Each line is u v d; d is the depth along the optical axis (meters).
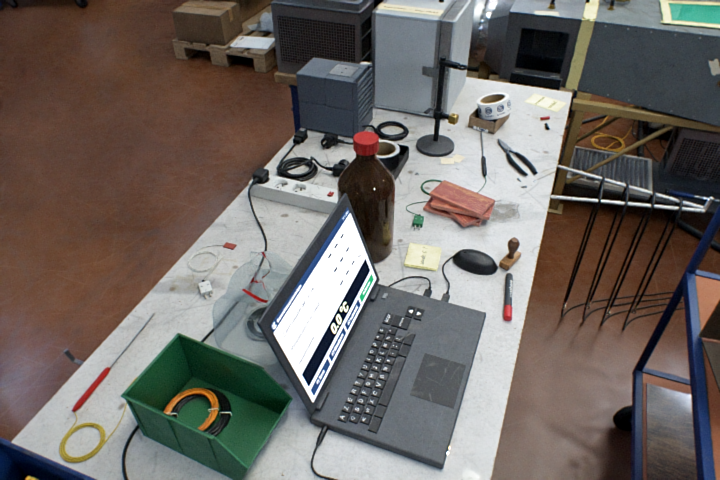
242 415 1.001
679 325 2.246
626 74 2.319
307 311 0.960
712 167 2.602
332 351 1.030
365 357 1.074
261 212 1.458
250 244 1.362
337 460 0.939
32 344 2.208
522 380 2.056
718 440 1.162
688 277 1.521
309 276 0.968
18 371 2.110
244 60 4.286
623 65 2.304
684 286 1.525
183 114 3.638
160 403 0.994
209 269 1.293
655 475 1.562
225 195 2.953
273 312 0.876
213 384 1.050
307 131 1.754
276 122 3.544
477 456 0.942
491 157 1.647
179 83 3.991
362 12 2.234
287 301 0.909
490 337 1.135
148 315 1.190
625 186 1.616
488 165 1.615
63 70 4.181
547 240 2.650
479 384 1.050
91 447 0.962
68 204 2.908
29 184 3.050
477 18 2.482
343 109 1.678
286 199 1.473
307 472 0.924
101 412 1.013
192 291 1.243
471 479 0.912
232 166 3.164
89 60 4.317
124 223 2.783
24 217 2.828
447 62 1.502
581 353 2.146
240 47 4.112
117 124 3.547
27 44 4.578
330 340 1.024
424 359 1.068
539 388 2.029
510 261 1.278
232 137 3.409
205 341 1.135
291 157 1.659
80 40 4.632
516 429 1.906
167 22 4.931
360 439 0.957
